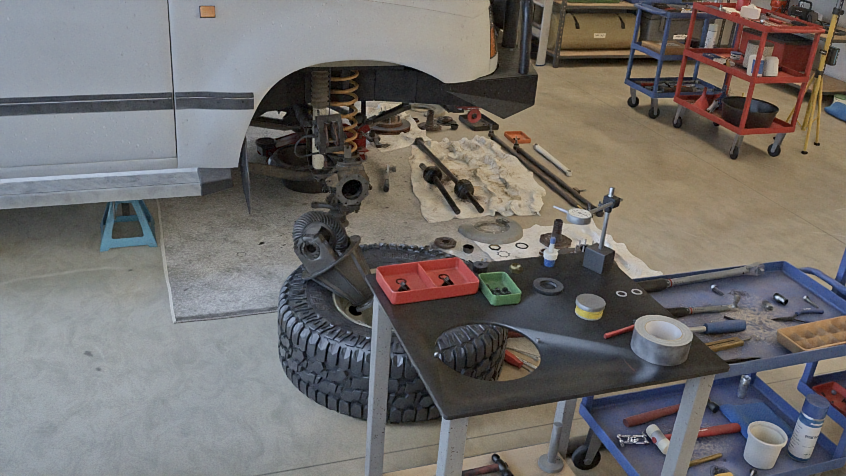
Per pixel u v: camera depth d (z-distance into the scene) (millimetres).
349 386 2613
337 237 2868
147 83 2972
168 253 3619
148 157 3130
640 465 2285
